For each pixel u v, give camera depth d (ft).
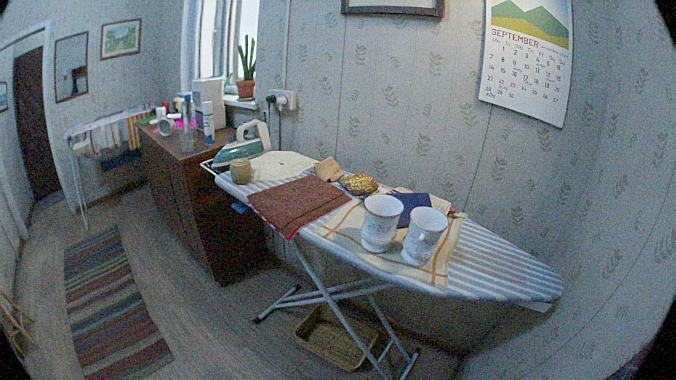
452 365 2.729
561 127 1.456
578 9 0.877
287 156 3.050
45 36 1.950
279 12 2.931
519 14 1.346
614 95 0.859
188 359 2.514
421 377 2.623
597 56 0.938
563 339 0.807
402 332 3.483
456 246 1.685
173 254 4.637
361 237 1.768
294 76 3.161
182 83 5.521
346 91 2.787
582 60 1.091
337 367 2.894
